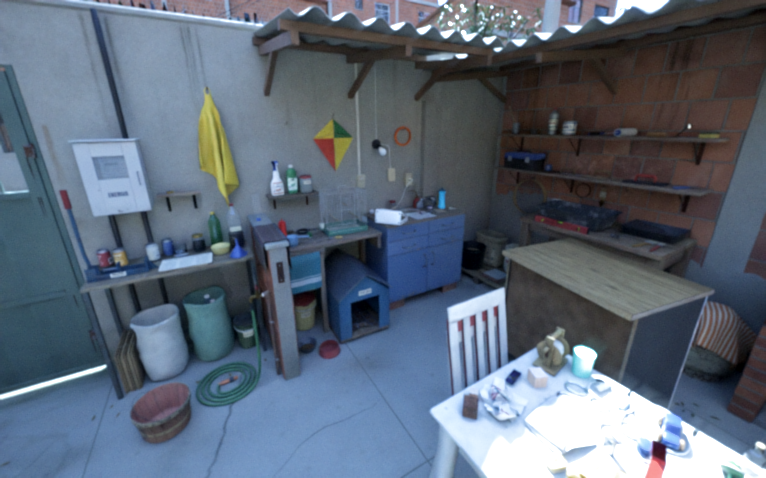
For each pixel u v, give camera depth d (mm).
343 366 2284
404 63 2819
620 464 930
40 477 1581
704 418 1848
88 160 1825
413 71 2883
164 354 2110
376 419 1869
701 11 1395
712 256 2211
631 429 1035
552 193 3165
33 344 2060
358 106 2713
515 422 1065
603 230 2486
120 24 1860
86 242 2048
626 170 2580
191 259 2134
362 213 3011
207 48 2093
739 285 2117
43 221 1916
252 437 1771
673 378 1687
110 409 1959
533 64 3042
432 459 1641
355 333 2570
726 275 2164
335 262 2743
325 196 2779
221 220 2414
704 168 2176
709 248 2218
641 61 2382
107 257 2040
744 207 2041
